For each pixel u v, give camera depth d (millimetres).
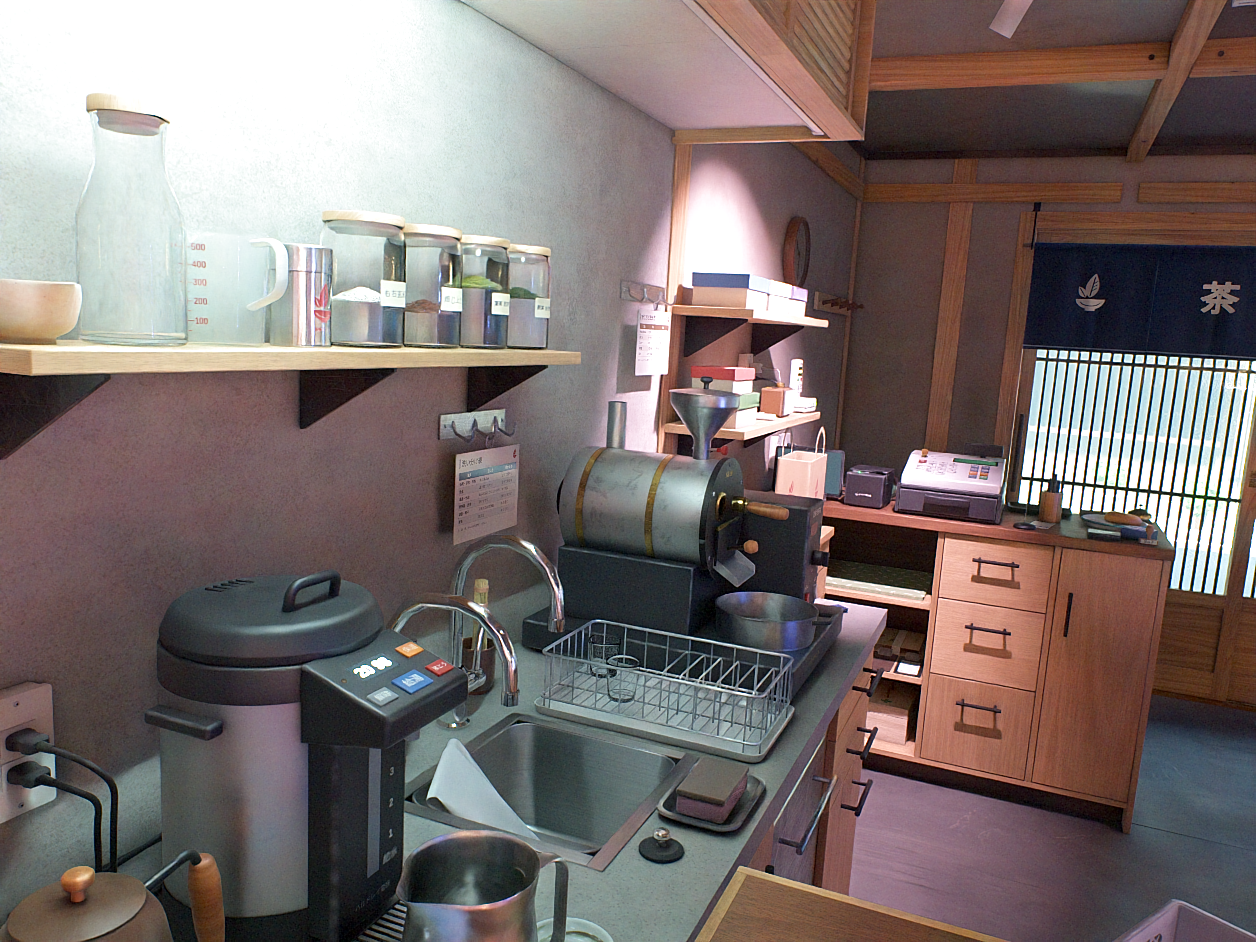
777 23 1425
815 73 1648
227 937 889
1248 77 2940
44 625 932
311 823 892
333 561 1316
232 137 1074
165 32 980
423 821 1160
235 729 857
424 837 1124
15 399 844
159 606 1055
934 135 3992
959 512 3061
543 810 1464
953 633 3100
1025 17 2529
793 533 1856
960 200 4288
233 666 853
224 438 1113
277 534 1210
